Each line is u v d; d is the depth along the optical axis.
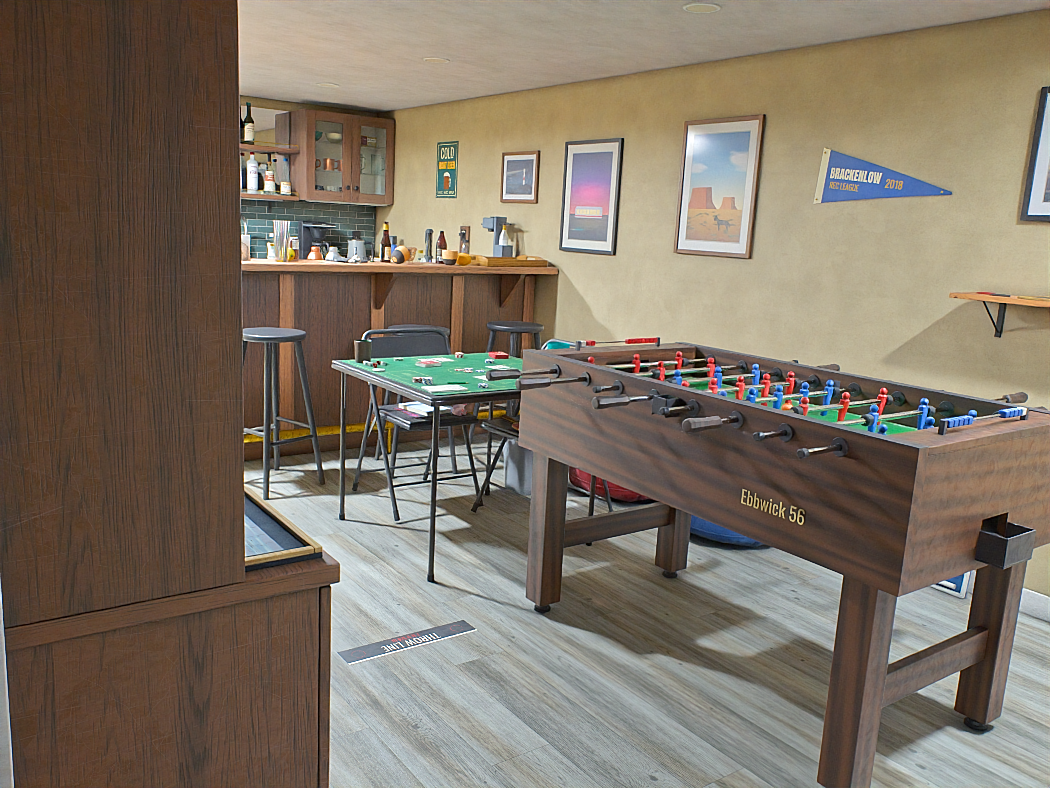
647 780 2.163
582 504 4.278
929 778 2.235
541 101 5.429
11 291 0.914
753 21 3.467
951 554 2.000
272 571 1.162
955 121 3.367
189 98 0.978
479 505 4.119
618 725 2.394
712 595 3.285
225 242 1.031
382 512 4.010
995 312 3.297
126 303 0.981
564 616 3.042
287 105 6.770
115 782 1.083
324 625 1.214
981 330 3.344
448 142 6.339
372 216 7.341
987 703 2.417
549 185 5.425
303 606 1.187
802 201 3.947
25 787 1.022
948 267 3.429
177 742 1.120
